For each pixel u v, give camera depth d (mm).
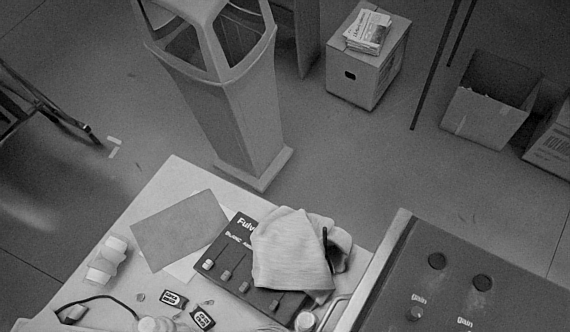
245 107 1016
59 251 1289
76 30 1615
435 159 1485
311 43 1498
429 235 284
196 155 1439
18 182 1366
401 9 1749
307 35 1434
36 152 1410
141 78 1547
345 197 1410
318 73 1600
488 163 1490
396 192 1427
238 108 991
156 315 487
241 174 1370
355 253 528
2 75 1015
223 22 978
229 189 552
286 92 1559
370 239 1358
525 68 1357
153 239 517
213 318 489
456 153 1499
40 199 1349
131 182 1388
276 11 1419
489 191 1448
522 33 1735
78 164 1402
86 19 1638
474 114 1388
